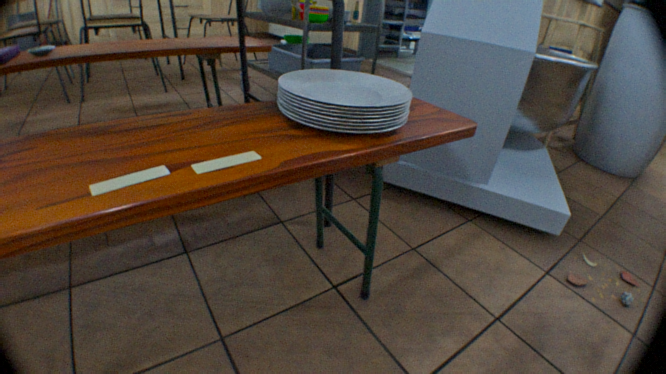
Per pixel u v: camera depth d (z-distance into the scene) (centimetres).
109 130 48.3
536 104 127.6
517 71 93.0
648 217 127.2
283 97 54.7
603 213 127.2
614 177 161.3
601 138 162.6
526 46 90.1
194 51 117.9
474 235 107.3
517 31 92.8
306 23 149.5
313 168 45.2
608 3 286.1
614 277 92.7
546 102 126.7
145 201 33.7
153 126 50.8
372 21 373.1
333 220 81.6
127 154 42.1
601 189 147.1
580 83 124.9
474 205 114.3
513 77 94.2
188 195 36.2
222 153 44.7
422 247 99.8
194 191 36.4
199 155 43.6
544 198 108.0
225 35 409.2
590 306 82.2
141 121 52.3
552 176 124.3
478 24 96.9
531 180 119.3
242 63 126.2
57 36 335.9
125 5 329.8
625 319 77.6
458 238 105.2
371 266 73.8
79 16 308.8
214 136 49.4
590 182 152.4
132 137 46.7
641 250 105.6
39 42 326.9
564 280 91.0
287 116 60.0
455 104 105.7
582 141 176.2
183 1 361.8
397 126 54.5
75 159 39.7
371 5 360.0
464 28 97.4
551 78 121.0
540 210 104.1
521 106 129.6
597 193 142.7
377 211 64.2
